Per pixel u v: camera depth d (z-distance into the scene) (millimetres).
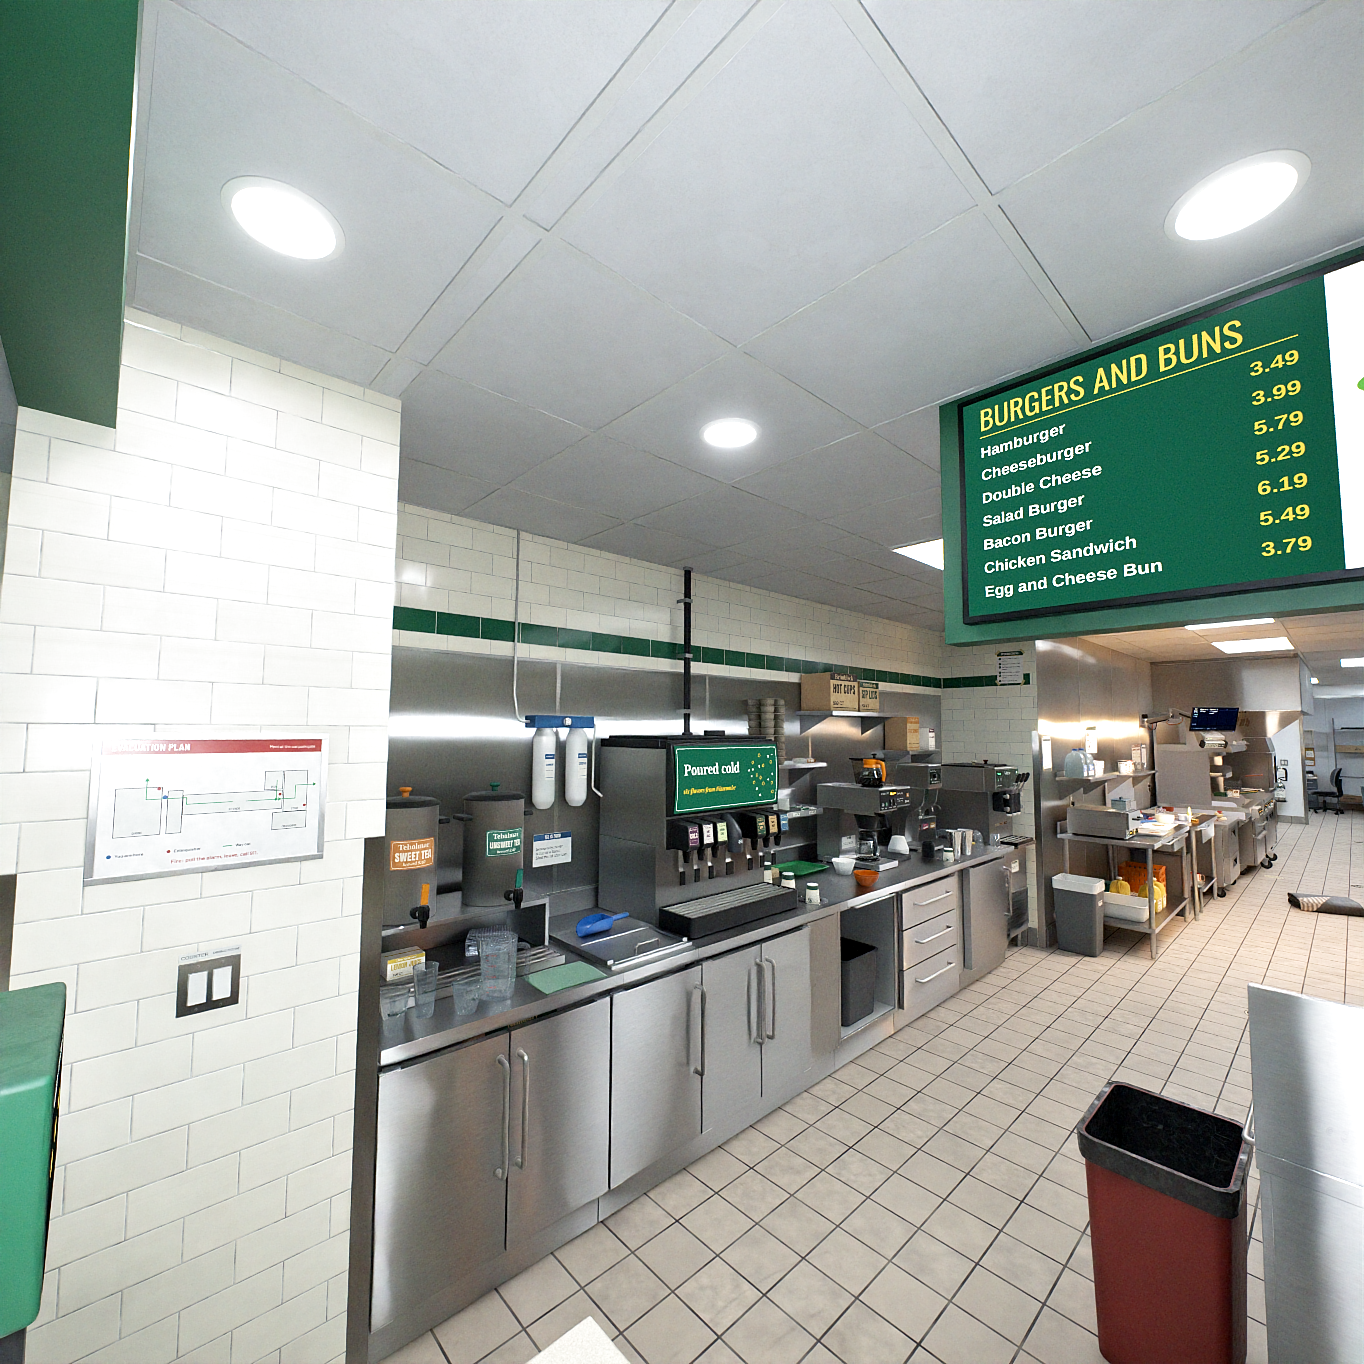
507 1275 2020
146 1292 1343
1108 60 879
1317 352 1208
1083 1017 3938
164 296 1373
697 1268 2084
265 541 1562
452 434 2019
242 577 1526
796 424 1942
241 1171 1467
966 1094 3097
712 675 3835
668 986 2454
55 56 609
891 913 3724
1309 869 8230
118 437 1381
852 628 4945
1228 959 4949
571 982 2191
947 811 5293
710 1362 1771
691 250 1238
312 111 959
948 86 917
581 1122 2159
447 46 867
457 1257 1850
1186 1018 3924
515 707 2897
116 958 1339
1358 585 1188
